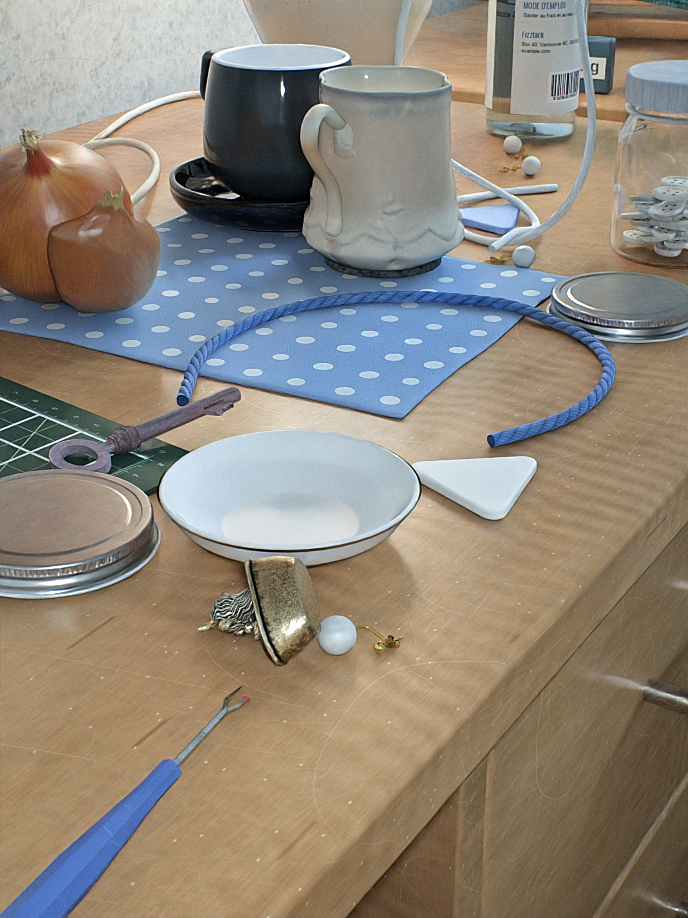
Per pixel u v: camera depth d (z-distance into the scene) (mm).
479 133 1061
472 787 509
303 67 816
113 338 696
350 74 789
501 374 661
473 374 661
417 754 416
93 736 422
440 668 453
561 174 962
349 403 629
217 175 853
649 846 739
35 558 488
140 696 440
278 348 687
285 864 374
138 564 504
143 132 1063
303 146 727
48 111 1089
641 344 694
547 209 891
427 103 740
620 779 666
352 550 489
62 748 417
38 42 1065
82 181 697
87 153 714
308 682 446
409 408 624
